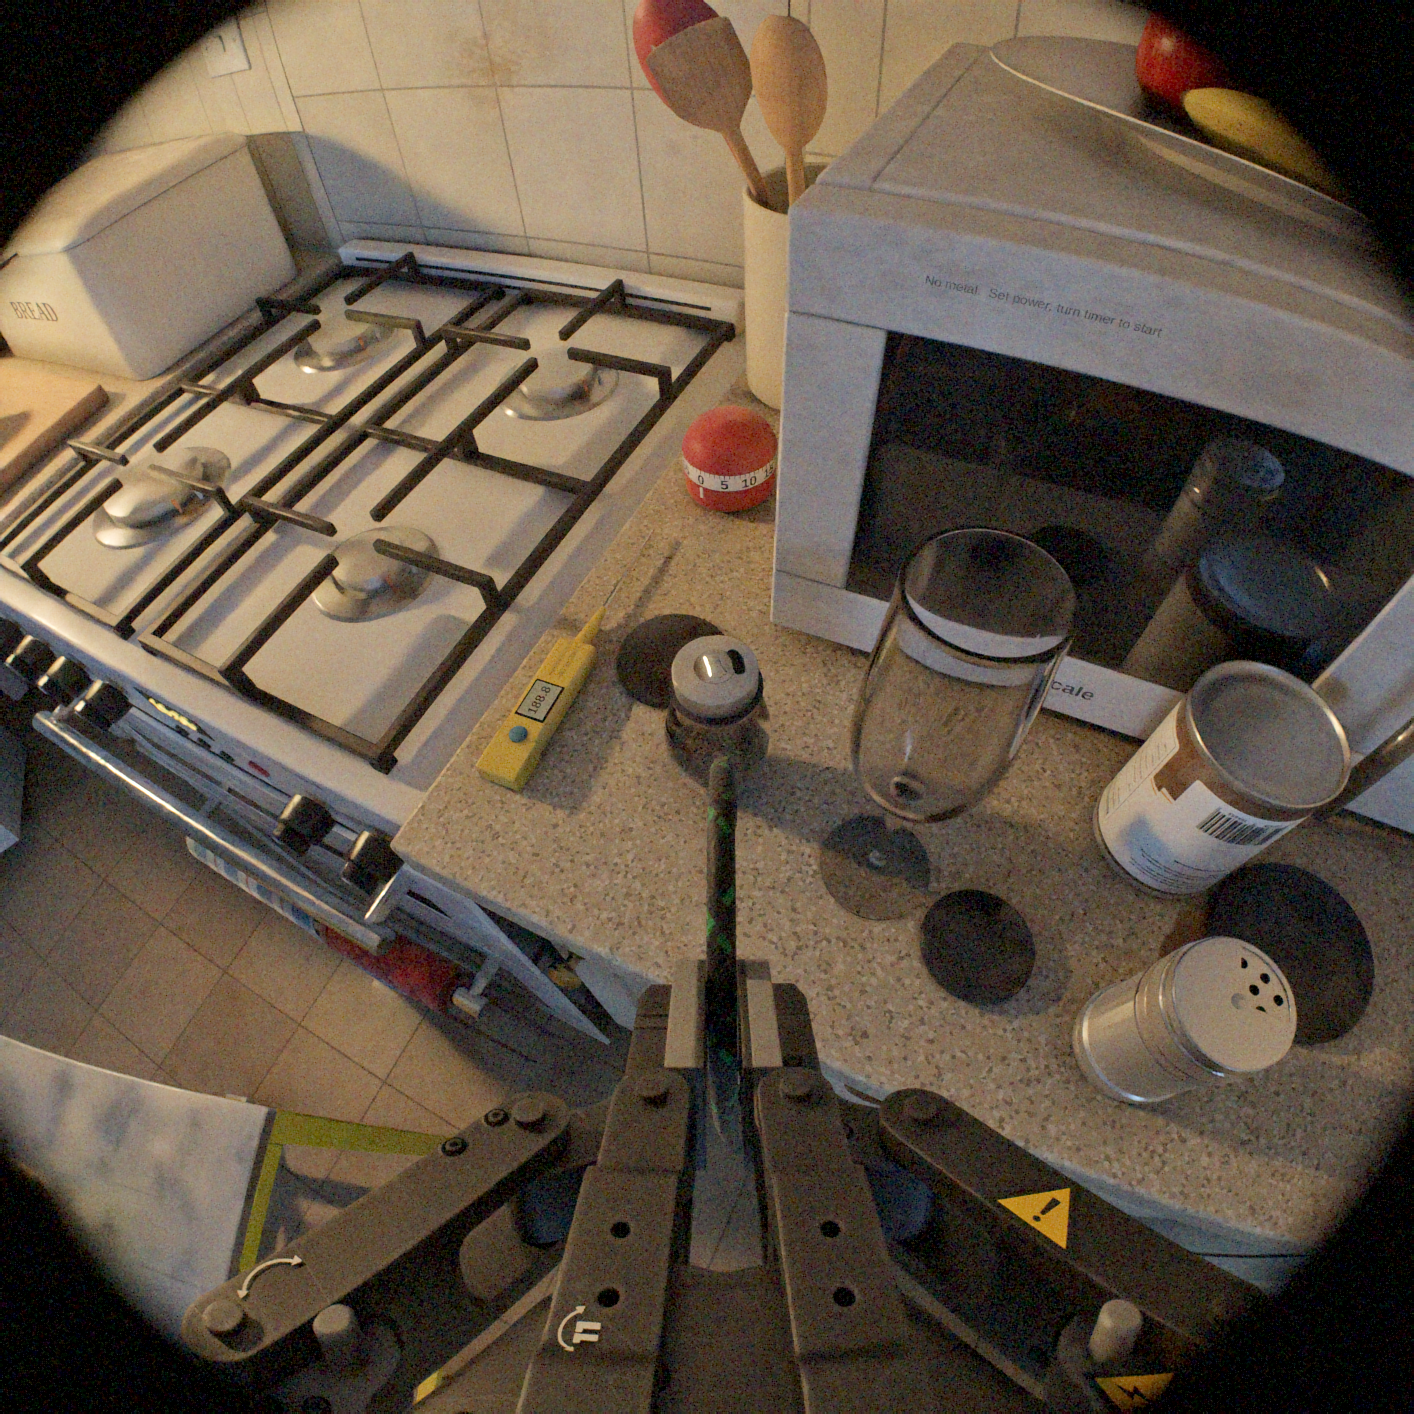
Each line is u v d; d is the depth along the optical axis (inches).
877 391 11.99
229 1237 17.55
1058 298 9.52
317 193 31.77
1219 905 13.75
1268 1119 11.65
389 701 18.51
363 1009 47.93
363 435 24.43
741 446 19.47
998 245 9.33
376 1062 45.93
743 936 14.31
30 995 48.53
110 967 49.87
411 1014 47.66
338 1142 23.31
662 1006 5.53
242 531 22.75
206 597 21.13
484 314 29.75
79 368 30.21
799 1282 2.83
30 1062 20.13
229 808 35.44
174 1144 18.94
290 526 22.70
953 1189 3.56
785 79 14.82
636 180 25.53
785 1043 5.05
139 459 25.77
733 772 6.99
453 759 16.98
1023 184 10.32
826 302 11.08
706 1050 5.57
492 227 29.71
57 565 22.64
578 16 21.37
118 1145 18.84
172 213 26.05
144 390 28.08
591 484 21.94
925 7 17.51
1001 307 9.98
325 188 31.36
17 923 51.91
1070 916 14.13
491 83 24.44
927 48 18.42
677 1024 5.06
